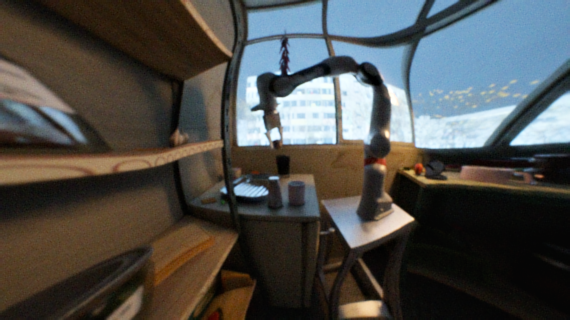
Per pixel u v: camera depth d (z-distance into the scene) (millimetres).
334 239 1187
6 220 258
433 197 1065
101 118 294
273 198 565
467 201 1051
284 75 541
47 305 167
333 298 528
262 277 596
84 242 291
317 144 1075
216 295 430
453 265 763
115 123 303
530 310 746
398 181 1034
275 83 545
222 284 423
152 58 324
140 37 281
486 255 932
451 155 982
